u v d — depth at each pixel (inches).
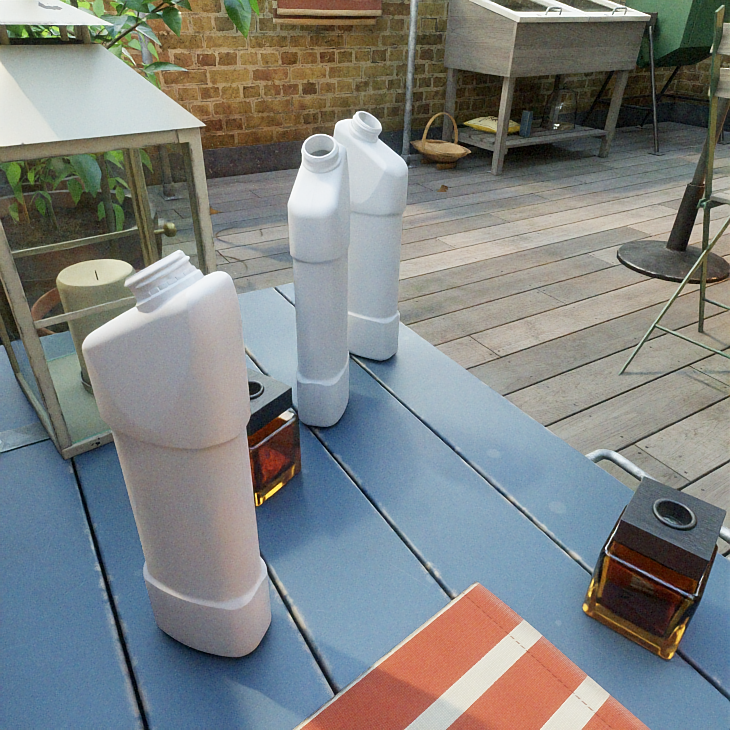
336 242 18.98
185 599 13.83
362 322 26.21
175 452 11.35
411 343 28.66
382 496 19.82
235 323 10.57
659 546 14.05
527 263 88.63
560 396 58.98
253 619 14.34
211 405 10.67
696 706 14.24
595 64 131.60
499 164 131.43
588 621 16.05
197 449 11.16
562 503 19.76
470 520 19.01
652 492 15.22
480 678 14.47
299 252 18.98
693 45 147.05
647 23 146.78
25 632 15.44
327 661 14.91
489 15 121.21
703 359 66.35
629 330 71.19
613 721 13.72
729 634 15.87
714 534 14.08
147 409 10.89
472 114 153.03
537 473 20.98
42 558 17.41
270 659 14.92
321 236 18.58
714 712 14.14
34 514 18.85
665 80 186.15
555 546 18.20
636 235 100.20
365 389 25.20
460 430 22.96
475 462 21.39
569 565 17.61
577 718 13.75
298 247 18.90
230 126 122.25
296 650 15.14
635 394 59.60
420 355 27.71
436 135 149.87
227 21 113.04
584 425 55.03
